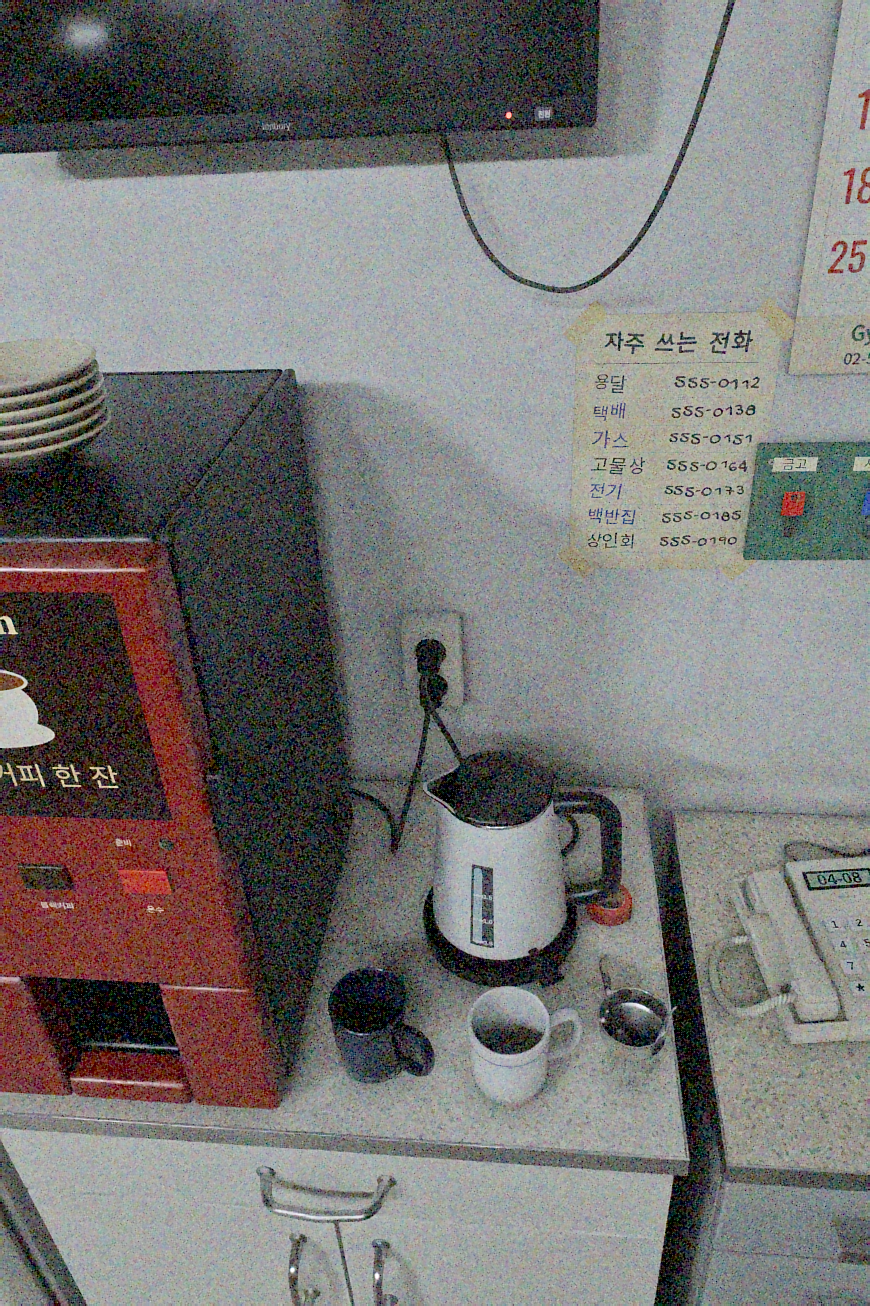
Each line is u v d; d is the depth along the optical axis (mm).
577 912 1119
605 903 1156
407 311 1011
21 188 982
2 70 844
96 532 654
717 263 956
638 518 1112
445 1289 1109
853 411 1022
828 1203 963
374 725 1317
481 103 822
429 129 837
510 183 936
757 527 1090
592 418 1053
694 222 938
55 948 829
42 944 828
